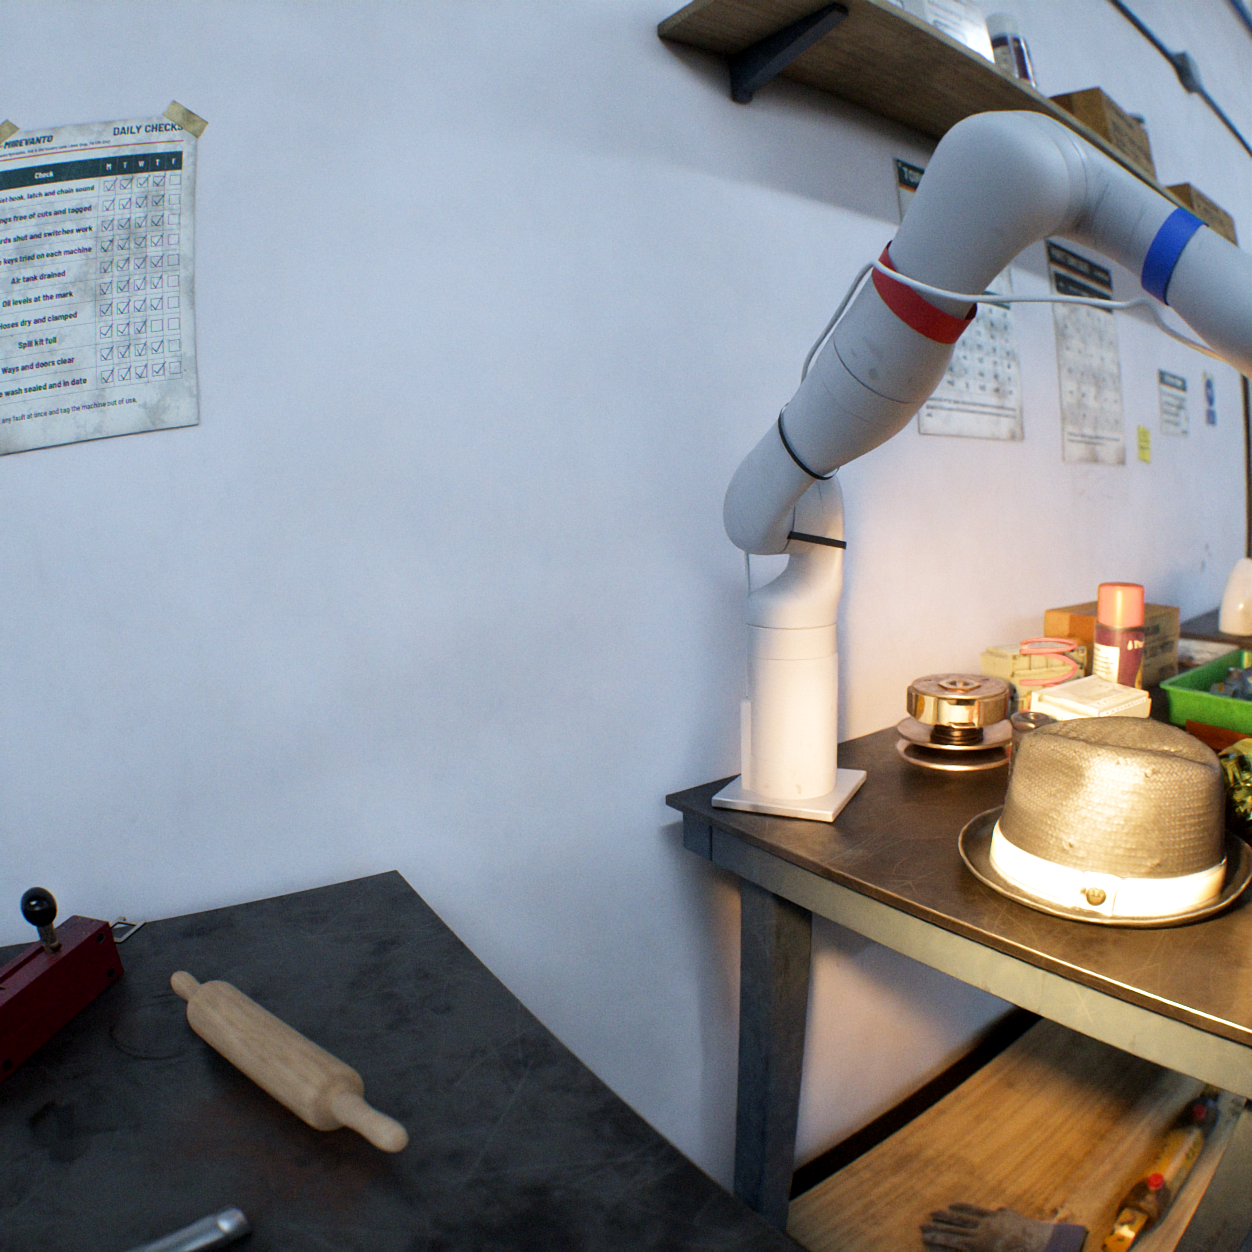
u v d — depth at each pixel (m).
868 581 1.105
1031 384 1.294
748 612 0.833
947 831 0.742
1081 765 0.576
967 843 0.691
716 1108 1.091
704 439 0.932
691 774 0.979
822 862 0.706
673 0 0.833
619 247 0.844
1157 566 1.675
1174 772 0.529
